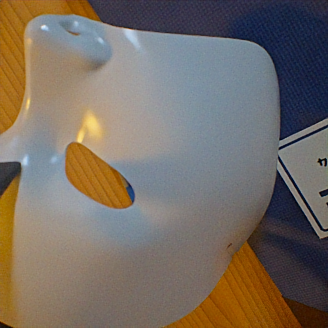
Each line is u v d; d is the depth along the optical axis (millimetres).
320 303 244
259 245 241
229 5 186
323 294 240
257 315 297
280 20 181
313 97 191
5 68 280
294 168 210
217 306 308
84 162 292
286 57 187
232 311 305
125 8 205
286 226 228
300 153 205
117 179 288
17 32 263
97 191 300
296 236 229
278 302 284
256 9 183
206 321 320
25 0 250
